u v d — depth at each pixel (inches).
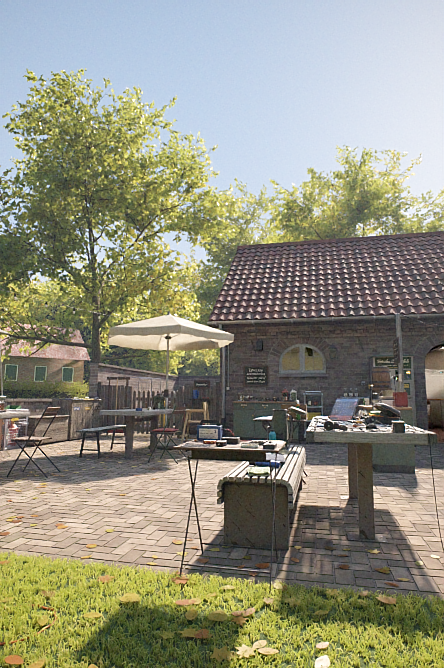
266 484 109.08
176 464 240.67
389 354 372.56
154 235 1034.55
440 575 89.60
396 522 129.57
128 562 96.59
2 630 66.85
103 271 906.46
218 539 113.00
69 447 315.99
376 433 101.97
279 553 102.96
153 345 378.26
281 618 71.96
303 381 386.12
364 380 374.20
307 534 117.69
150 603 75.50
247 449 86.74
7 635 63.43
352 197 992.88
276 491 107.88
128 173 1088.98
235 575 89.88
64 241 855.71
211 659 59.52
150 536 114.94
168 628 67.76
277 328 395.64
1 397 64.14
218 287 1386.50
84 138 851.59
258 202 1596.75
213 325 397.90
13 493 163.70
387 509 144.37
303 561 98.09
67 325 1024.03
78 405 376.17
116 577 88.06
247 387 396.84
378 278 421.37
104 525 124.60
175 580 85.00
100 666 57.01
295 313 385.52
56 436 343.51
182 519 131.71
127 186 993.10
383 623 69.50
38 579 84.27
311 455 283.01
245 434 368.55
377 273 430.51
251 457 89.84
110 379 430.15
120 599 76.71
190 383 669.95
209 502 153.56
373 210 1025.19
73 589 79.65
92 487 176.85
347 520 131.35
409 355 342.00
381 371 277.68
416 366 366.08
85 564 94.81
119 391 426.82
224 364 401.28
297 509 144.49
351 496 159.04
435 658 59.34
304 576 89.53
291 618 71.97
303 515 137.48
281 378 390.92
